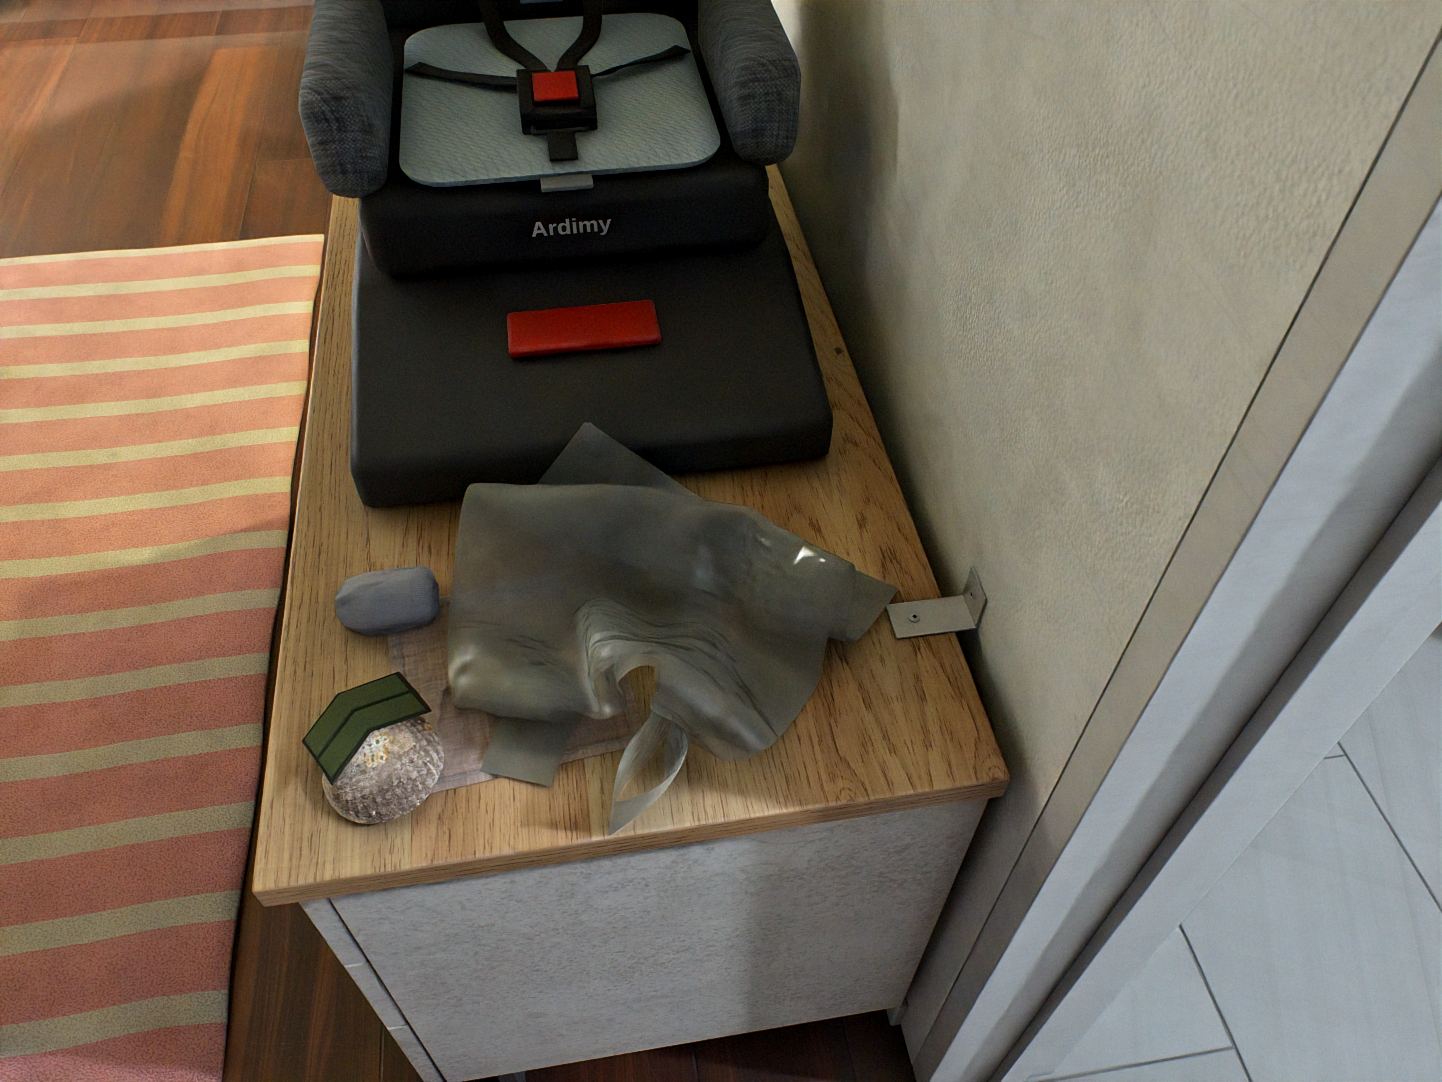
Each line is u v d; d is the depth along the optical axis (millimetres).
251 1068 1114
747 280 907
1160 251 482
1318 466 418
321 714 720
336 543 817
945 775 695
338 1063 1118
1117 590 558
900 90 800
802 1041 1136
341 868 650
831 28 963
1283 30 386
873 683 740
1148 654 534
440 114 885
